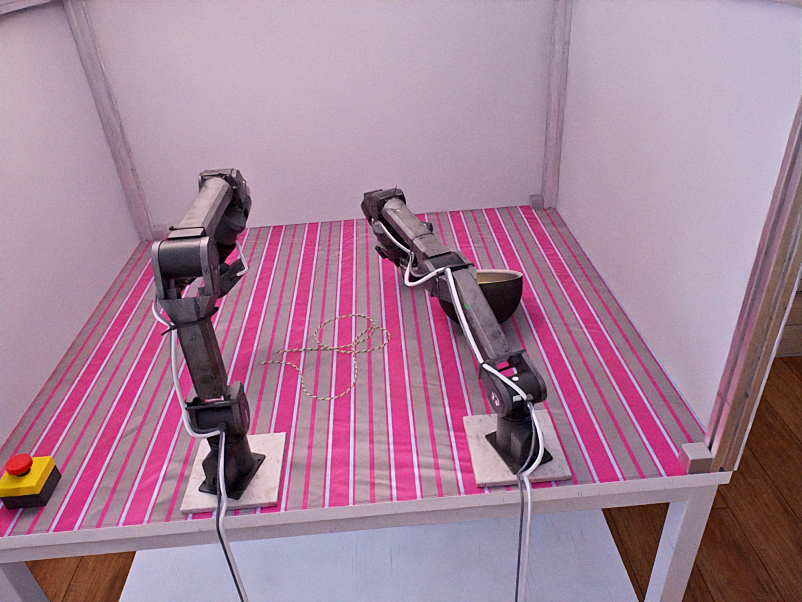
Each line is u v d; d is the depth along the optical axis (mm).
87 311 1565
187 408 971
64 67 1552
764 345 891
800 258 814
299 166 1879
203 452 1126
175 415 1235
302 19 1661
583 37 1581
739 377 921
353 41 1698
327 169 1889
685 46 1073
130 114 1766
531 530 1684
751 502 1993
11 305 1255
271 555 1667
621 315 1435
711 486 1065
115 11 1623
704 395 1109
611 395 1207
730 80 946
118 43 1665
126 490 1077
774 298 857
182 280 1181
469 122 1838
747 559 1824
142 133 1797
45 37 1473
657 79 1189
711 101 1004
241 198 1145
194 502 1029
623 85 1353
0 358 1206
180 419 1224
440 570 1598
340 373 1317
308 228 1945
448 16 1679
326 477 1074
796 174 755
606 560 1594
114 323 1541
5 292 1239
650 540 1898
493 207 1991
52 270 1418
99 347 1455
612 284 1522
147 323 1532
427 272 1148
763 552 1841
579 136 1678
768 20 844
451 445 1120
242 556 1670
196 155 1841
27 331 1302
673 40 1113
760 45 866
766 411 2334
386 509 1030
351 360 1353
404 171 1908
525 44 1730
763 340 892
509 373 1282
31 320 1320
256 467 1081
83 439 1193
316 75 1740
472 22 1691
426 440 1134
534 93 1804
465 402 1215
